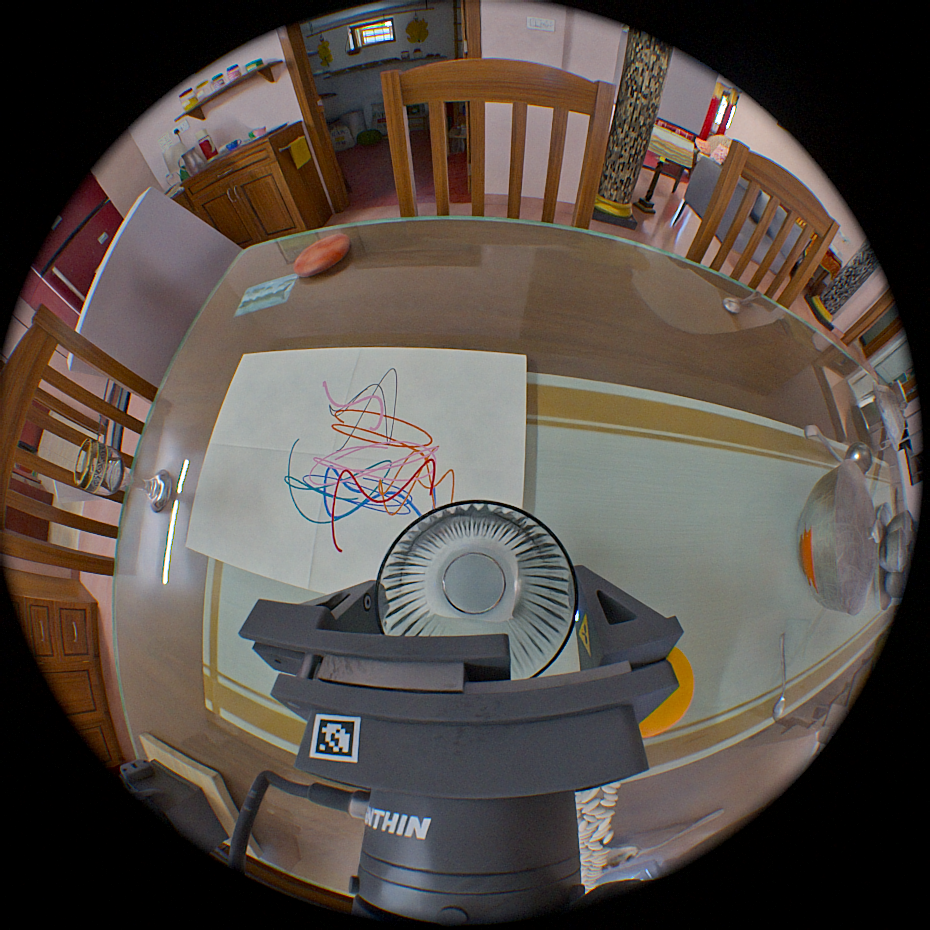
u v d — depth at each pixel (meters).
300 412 0.239
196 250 0.551
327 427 0.233
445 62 0.207
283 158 0.954
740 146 0.196
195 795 0.089
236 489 0.220
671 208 1.689
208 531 0.209
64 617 0.520
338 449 0.227
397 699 0.056
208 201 1.035
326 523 0.209
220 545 0.205
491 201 1.548
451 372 0.243
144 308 0.485
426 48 1.259
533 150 1.144
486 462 0.218
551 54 0.492
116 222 0.547
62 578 0.704
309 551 0.203
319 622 0.078
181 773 0.106
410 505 0.211
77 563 0.241
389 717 0.051
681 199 1.810
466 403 0.234
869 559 0.084
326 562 0.200
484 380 0.240
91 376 1.005
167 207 0.372
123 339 0.459
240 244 1.451
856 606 0.080
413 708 0.054
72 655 0.474
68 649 0.462
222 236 0.606
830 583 0.109
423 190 1.693
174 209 0.397
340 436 0.230
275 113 0.781
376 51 1.234
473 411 0.231
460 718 0.051
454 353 0.249
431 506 0.210
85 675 0.508
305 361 0.257
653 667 0.051
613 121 0.855
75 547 0.938
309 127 0.949
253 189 1.064
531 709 0.050
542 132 1.011
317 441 0.230
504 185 1.423
